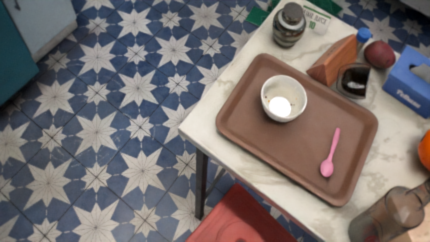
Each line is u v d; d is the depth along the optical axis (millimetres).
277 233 1109
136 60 1948
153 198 1599
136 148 1707
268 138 926
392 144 941
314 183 874
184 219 1563
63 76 1873
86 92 1836
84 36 2004
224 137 923
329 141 932
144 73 1911
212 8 2160
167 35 2042
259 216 1131
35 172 1624
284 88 970
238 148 910
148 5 2142
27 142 1689
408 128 967
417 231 726
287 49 1071
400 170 907
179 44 2016
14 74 1654
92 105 1802
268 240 1097
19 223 1516
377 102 1000
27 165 1637
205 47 2017
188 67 1946
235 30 2089
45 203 1561
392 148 935
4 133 1704
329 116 967
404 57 989
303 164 897
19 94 1808
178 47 2006
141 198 1596
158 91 1863
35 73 1760
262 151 901
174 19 2102
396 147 937
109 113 1786
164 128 1765
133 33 2035
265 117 955
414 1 2130
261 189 863
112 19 2074
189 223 1556
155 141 1729
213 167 1684
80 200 1576
